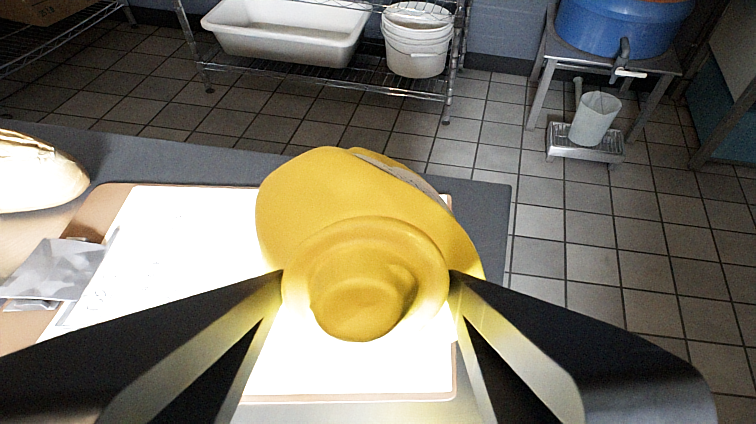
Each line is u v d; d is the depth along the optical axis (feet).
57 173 1.391
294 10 6.419
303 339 1.253
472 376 0.388
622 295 4.720
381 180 0.499
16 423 0.191
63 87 5.987
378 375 1.209
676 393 0.236
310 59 5.908
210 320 0.293
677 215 5.568
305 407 1.153
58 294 1.242
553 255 4.968
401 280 0.379
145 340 0.254
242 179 1.636
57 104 5.761
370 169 0.512
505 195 1.714
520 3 6.367
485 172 5.729
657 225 5.424
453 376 1.233
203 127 5.751
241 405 1.141
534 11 6.440
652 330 4.487
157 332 0.267
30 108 5.664
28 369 0.219
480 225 1.604
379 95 6.569
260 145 5.641
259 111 6.064
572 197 5.590
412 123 6.227
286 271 0.413
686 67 6.863
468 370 0.398
